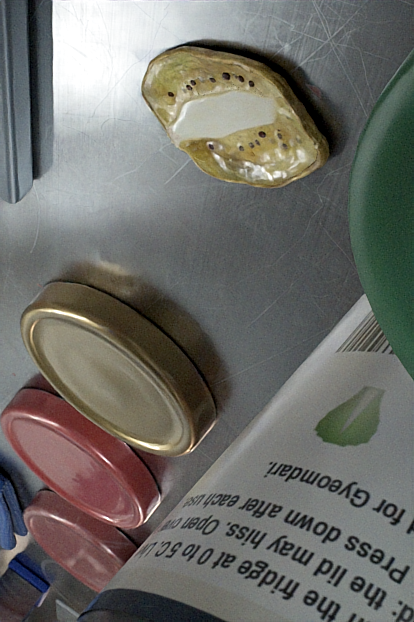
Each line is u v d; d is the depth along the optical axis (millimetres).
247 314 371
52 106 348
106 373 436
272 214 324
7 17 309
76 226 393
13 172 368
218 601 206
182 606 209
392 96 150
